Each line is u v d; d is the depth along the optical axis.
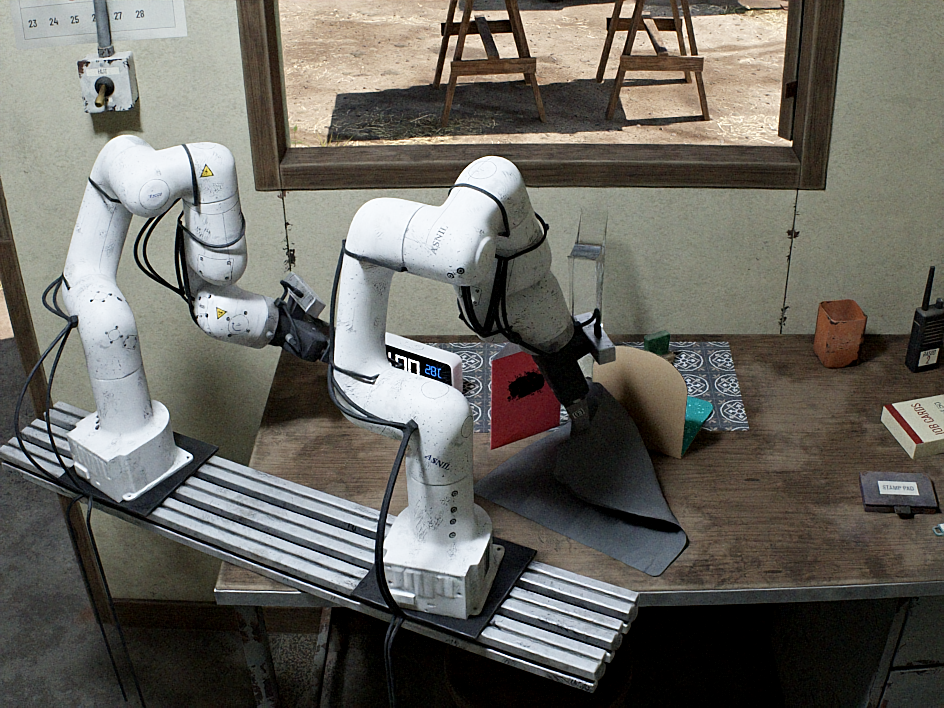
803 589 1.559
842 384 1.951
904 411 1.832
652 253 2.020
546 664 1.418
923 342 1.940
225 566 1.603
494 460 1.796
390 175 1.939
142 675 2.413
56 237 2.005
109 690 2.373
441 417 1.352
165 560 2.426
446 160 1.929
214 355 2.141
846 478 1.744
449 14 5.087
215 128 1.895
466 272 1.293
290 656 2.469
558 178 1.940
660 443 1.793
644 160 1.924
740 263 2.028
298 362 2.025
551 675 1.425
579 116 4.980
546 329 1.532
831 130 1.887
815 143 1.896
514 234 1.374
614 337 2.079
